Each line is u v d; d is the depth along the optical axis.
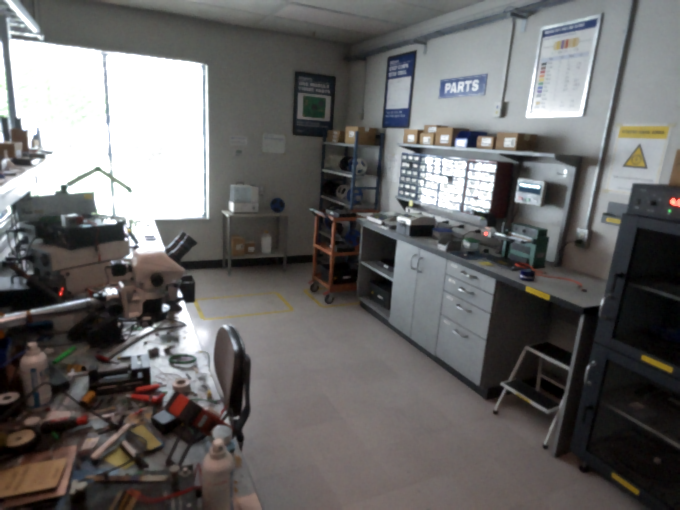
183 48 4.843
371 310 4.420
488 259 3.053
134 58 4.774
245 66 5.155
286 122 5.517
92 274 2.250
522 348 3.079
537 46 3.158
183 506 0.909
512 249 3.093
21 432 1.181
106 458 1.141
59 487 1.023
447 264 3.235
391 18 4.292
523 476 2.361
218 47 4.986
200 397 1.427
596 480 2.368
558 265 3.052
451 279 3.203
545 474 2.387
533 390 2.759
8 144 2.376
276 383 3.085
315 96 5.585
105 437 1.221
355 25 4.632
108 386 1.435
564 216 2.977
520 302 2.953
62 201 2.444
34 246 2.143
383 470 2.337
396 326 3.892
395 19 4.318
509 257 3.104
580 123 2.895
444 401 3.005
